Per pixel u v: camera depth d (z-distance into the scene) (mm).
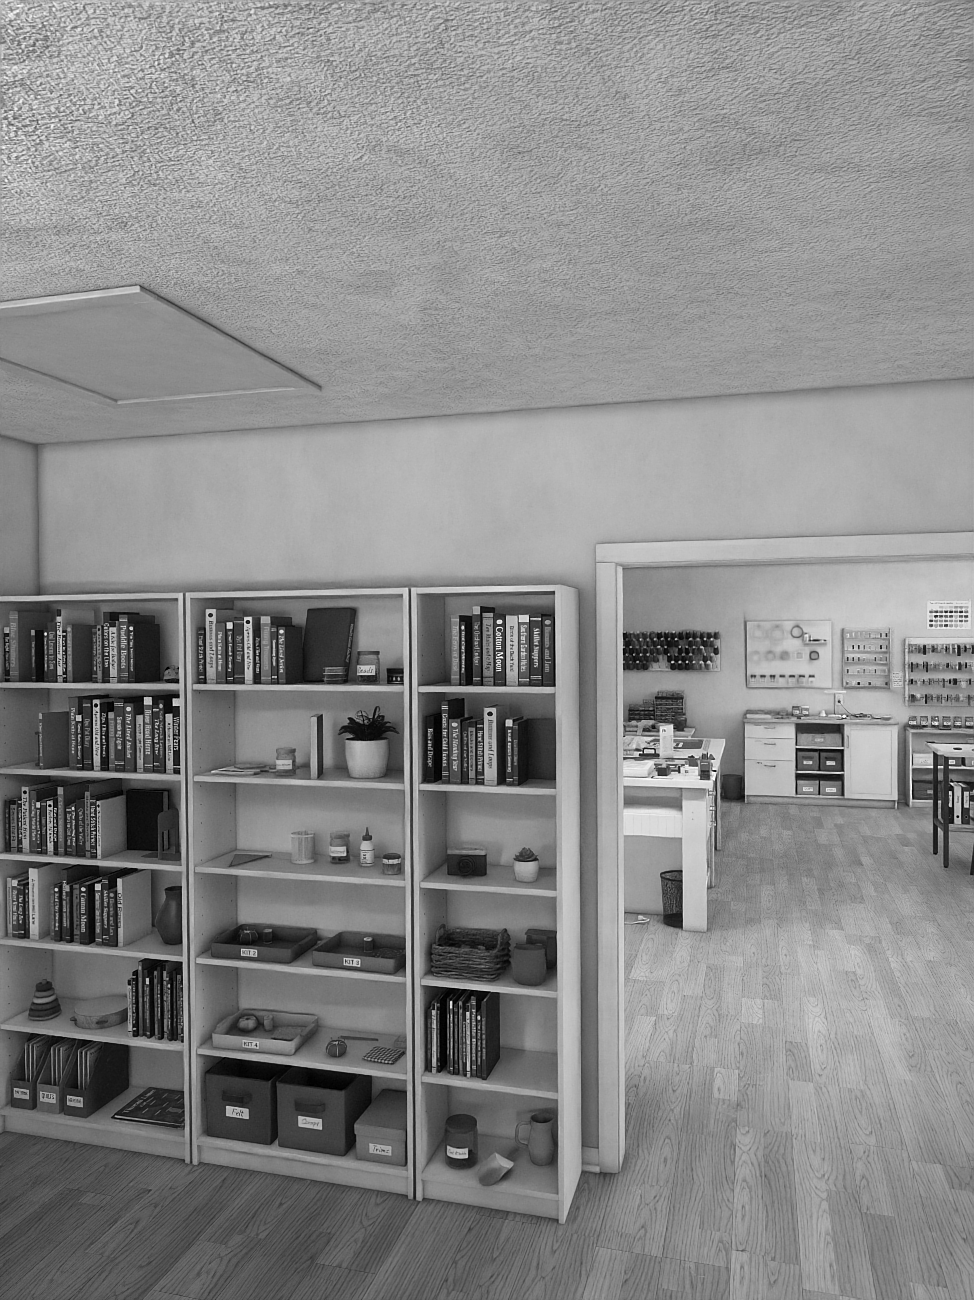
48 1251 2822
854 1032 4331
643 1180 3168
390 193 1656
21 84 1322
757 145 1501
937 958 5306
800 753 10060
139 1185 3159
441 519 3347
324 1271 2725
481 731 3020
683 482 3123
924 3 1165
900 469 2947
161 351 2541
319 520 3472
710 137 1476
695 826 5805
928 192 1665
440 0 1153
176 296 2149
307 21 1191
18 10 1167
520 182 1618
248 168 1564
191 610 3253
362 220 1762
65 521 3763
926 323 2371
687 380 2889
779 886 6838
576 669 3150
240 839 3528
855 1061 4038
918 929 5827
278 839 3486
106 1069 3530
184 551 3623
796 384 2944
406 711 3044
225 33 1214
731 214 1747
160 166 1555
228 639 3248
